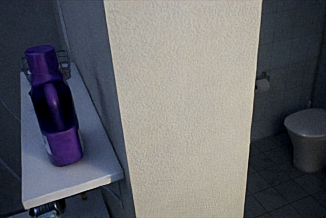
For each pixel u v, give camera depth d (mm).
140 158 593
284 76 2868
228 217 780
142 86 527
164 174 634
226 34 544
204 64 554
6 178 2275
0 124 2087
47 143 648
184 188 674
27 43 1931
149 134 576
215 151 660
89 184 637
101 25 505
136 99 533
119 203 925
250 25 555
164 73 532
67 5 974
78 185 628
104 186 792
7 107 1969
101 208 1370
